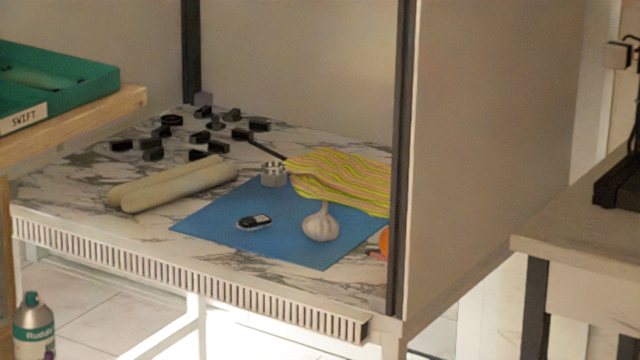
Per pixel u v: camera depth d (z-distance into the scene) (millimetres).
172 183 2492
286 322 2193
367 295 2186
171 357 3403
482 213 2269
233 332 3522
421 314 2166
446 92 2054
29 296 1552
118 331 3517
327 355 3416
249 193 2538
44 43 2575
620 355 2901
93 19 2678
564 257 2273
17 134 1294
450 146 2107
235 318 3541
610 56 2415
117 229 2394
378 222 2431
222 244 2346
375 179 2597
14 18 2495
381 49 2711
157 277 2313
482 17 2104
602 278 2276
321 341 3415
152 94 2886
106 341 3469
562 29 2392
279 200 2511
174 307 3634
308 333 3429
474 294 3135
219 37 2911
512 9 2193
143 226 2407
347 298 2175
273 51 2849
